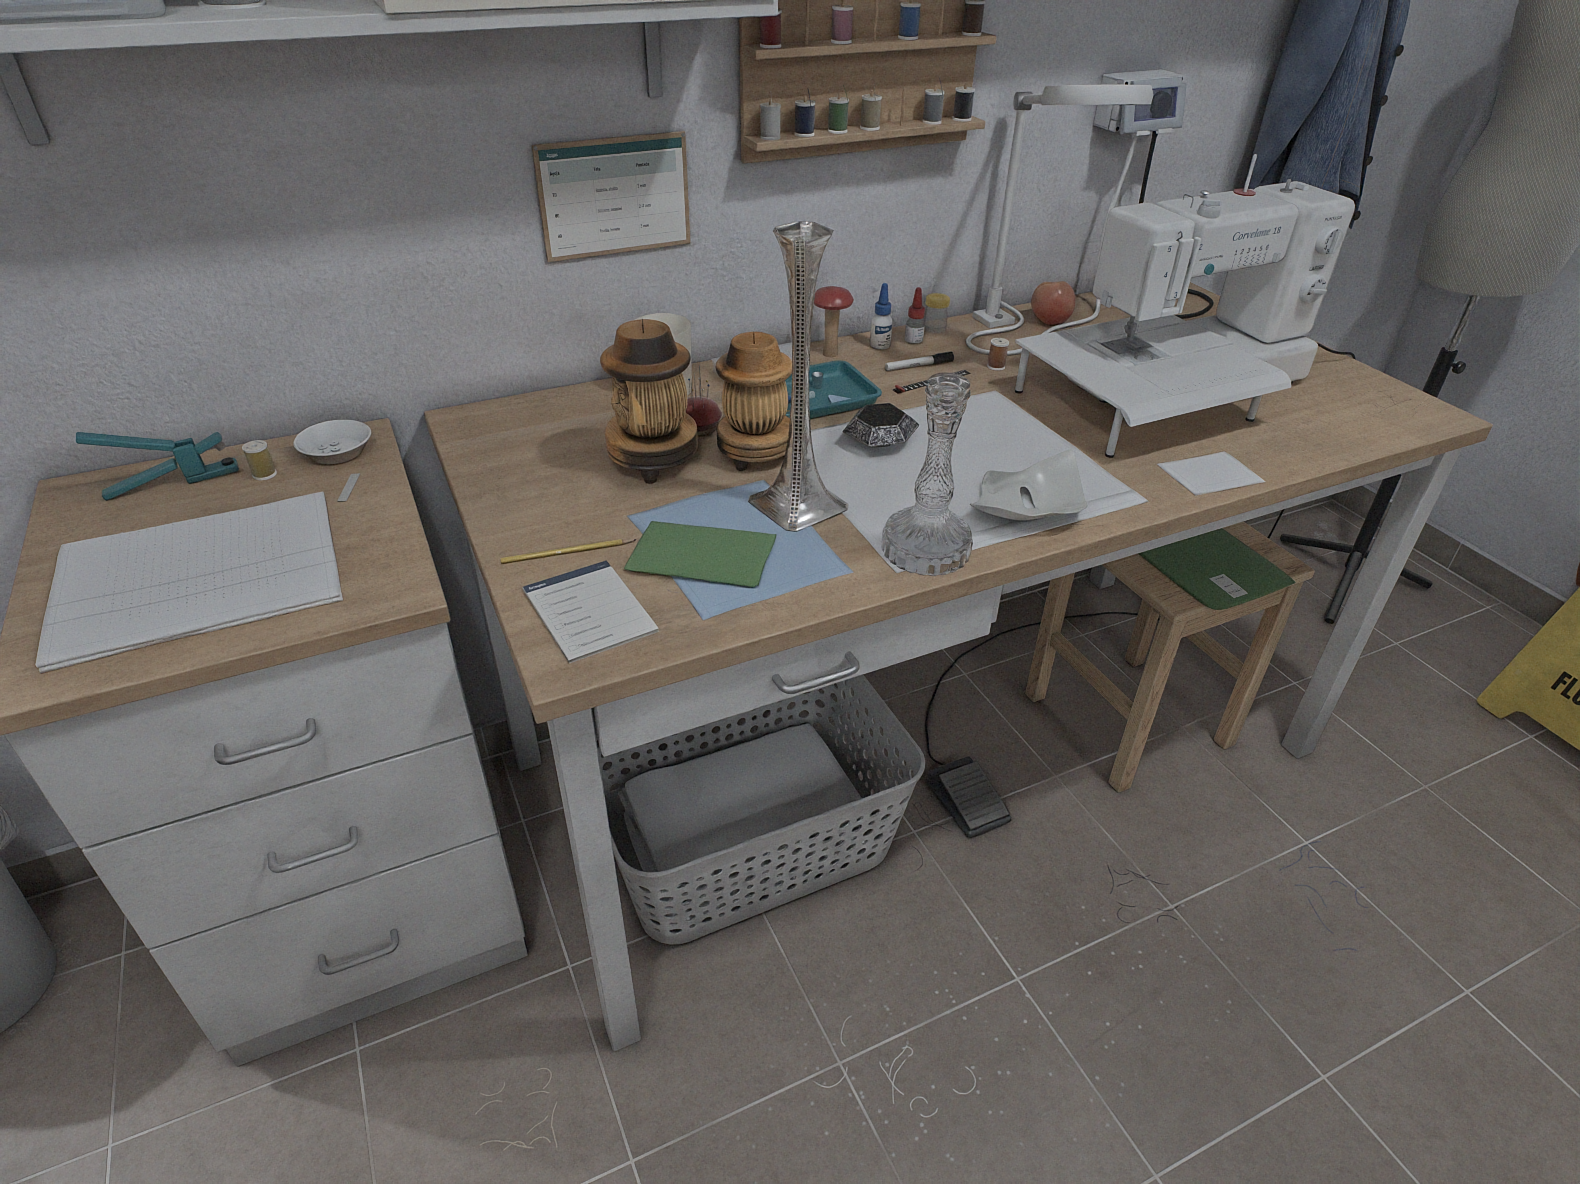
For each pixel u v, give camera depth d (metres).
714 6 1.172
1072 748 1.988
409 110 1.270
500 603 1.130
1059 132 1.713
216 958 1.287
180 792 1.123
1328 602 2.387
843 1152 1.371
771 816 1.694
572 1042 1.488
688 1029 1.507
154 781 1.101
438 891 1.396
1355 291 2.306
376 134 1.269
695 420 1.431
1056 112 1.688
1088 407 1.547
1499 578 2.390
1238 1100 1.438
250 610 1.094
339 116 1.241
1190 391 1.403
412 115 1.275
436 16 1.058
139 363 1.299
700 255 1.553
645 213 1.472
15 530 1.347
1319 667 1.869
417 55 1.241
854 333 1.762
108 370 1.288
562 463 1.381
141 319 1.272
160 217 1.219
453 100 1.286
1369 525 2.333
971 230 1.747
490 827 1.370
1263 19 1.765
